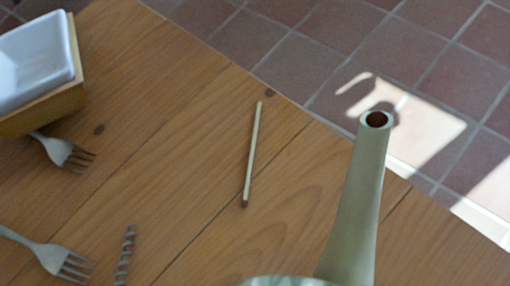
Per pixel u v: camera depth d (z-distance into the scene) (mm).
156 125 484
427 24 1548
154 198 452
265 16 1583
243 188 455
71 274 425
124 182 460
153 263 428
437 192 1323
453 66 1480
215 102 492
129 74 511
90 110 495
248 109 487
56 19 494
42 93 442
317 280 306
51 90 445
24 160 474
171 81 504
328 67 1489
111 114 491
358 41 1526
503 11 1566
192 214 445
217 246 433
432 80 1462
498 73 1468
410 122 1407
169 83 504
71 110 473
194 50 520
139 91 501
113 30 539
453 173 1343
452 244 429
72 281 423
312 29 1551
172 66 512
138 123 485
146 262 428
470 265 421
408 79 1464
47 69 479
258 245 432
